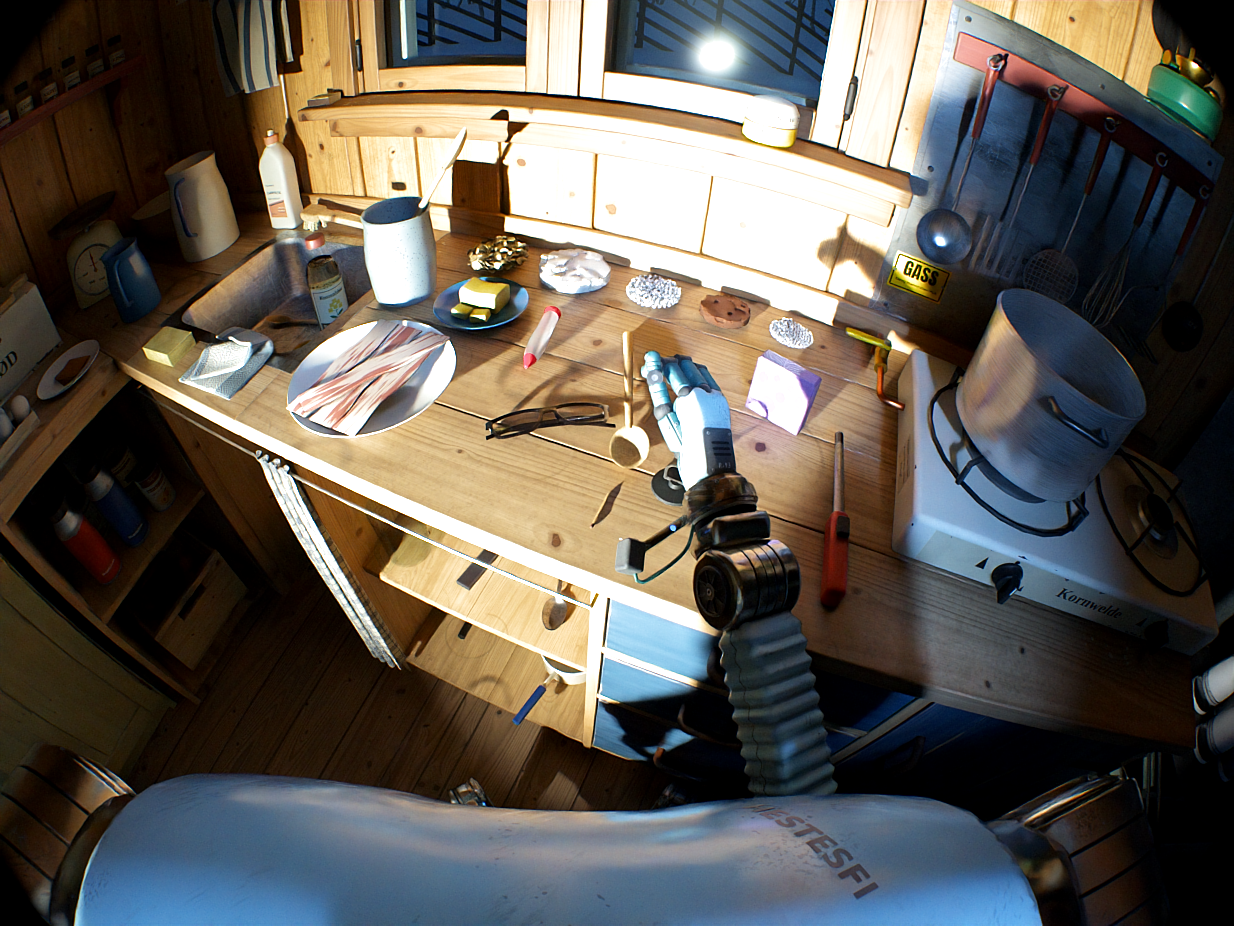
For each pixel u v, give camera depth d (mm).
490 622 934
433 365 710
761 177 719
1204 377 550
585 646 917
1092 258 562
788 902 95
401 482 597
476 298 784
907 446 601
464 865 105
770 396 665
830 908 92
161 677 1017
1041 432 439
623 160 791
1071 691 448
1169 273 463
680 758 992
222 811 105
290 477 694
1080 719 424
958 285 707
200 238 912
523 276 879
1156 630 432
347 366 688
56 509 718
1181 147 365
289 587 1429
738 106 667
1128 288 554
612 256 909
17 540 590
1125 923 85
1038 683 459
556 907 95
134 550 948
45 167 670
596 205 878
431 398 660
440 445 634
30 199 668
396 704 1259
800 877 102
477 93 769
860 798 145
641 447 635
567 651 909
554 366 733
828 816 127
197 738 1098
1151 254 497
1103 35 338
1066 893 101
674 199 811
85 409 709
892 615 519
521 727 1254
